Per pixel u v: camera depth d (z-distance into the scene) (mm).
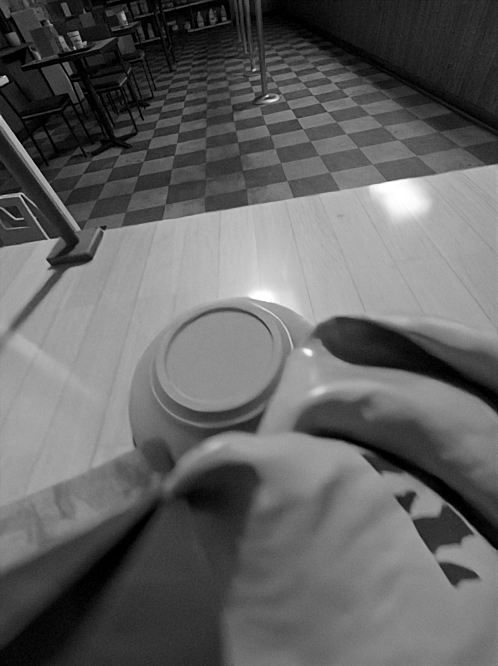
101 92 2947
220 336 205
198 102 3634
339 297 269
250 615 79
